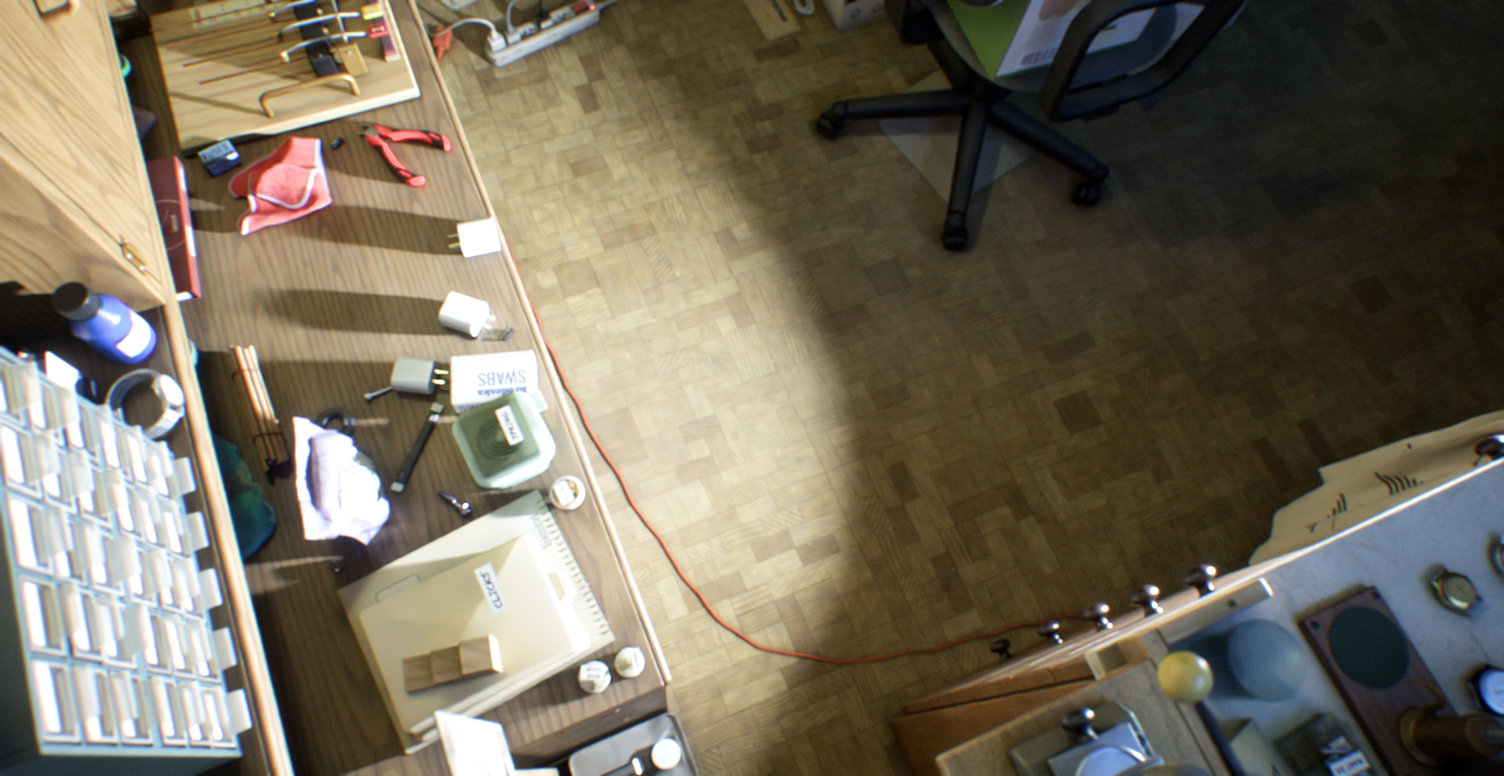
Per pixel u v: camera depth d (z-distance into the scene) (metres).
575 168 2.056
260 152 1.235
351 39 1.287
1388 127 2.275
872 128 2.156
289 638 1.020
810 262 2.016
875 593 1.769
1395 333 2.064
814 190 2.083
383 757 0.984
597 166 2.062
